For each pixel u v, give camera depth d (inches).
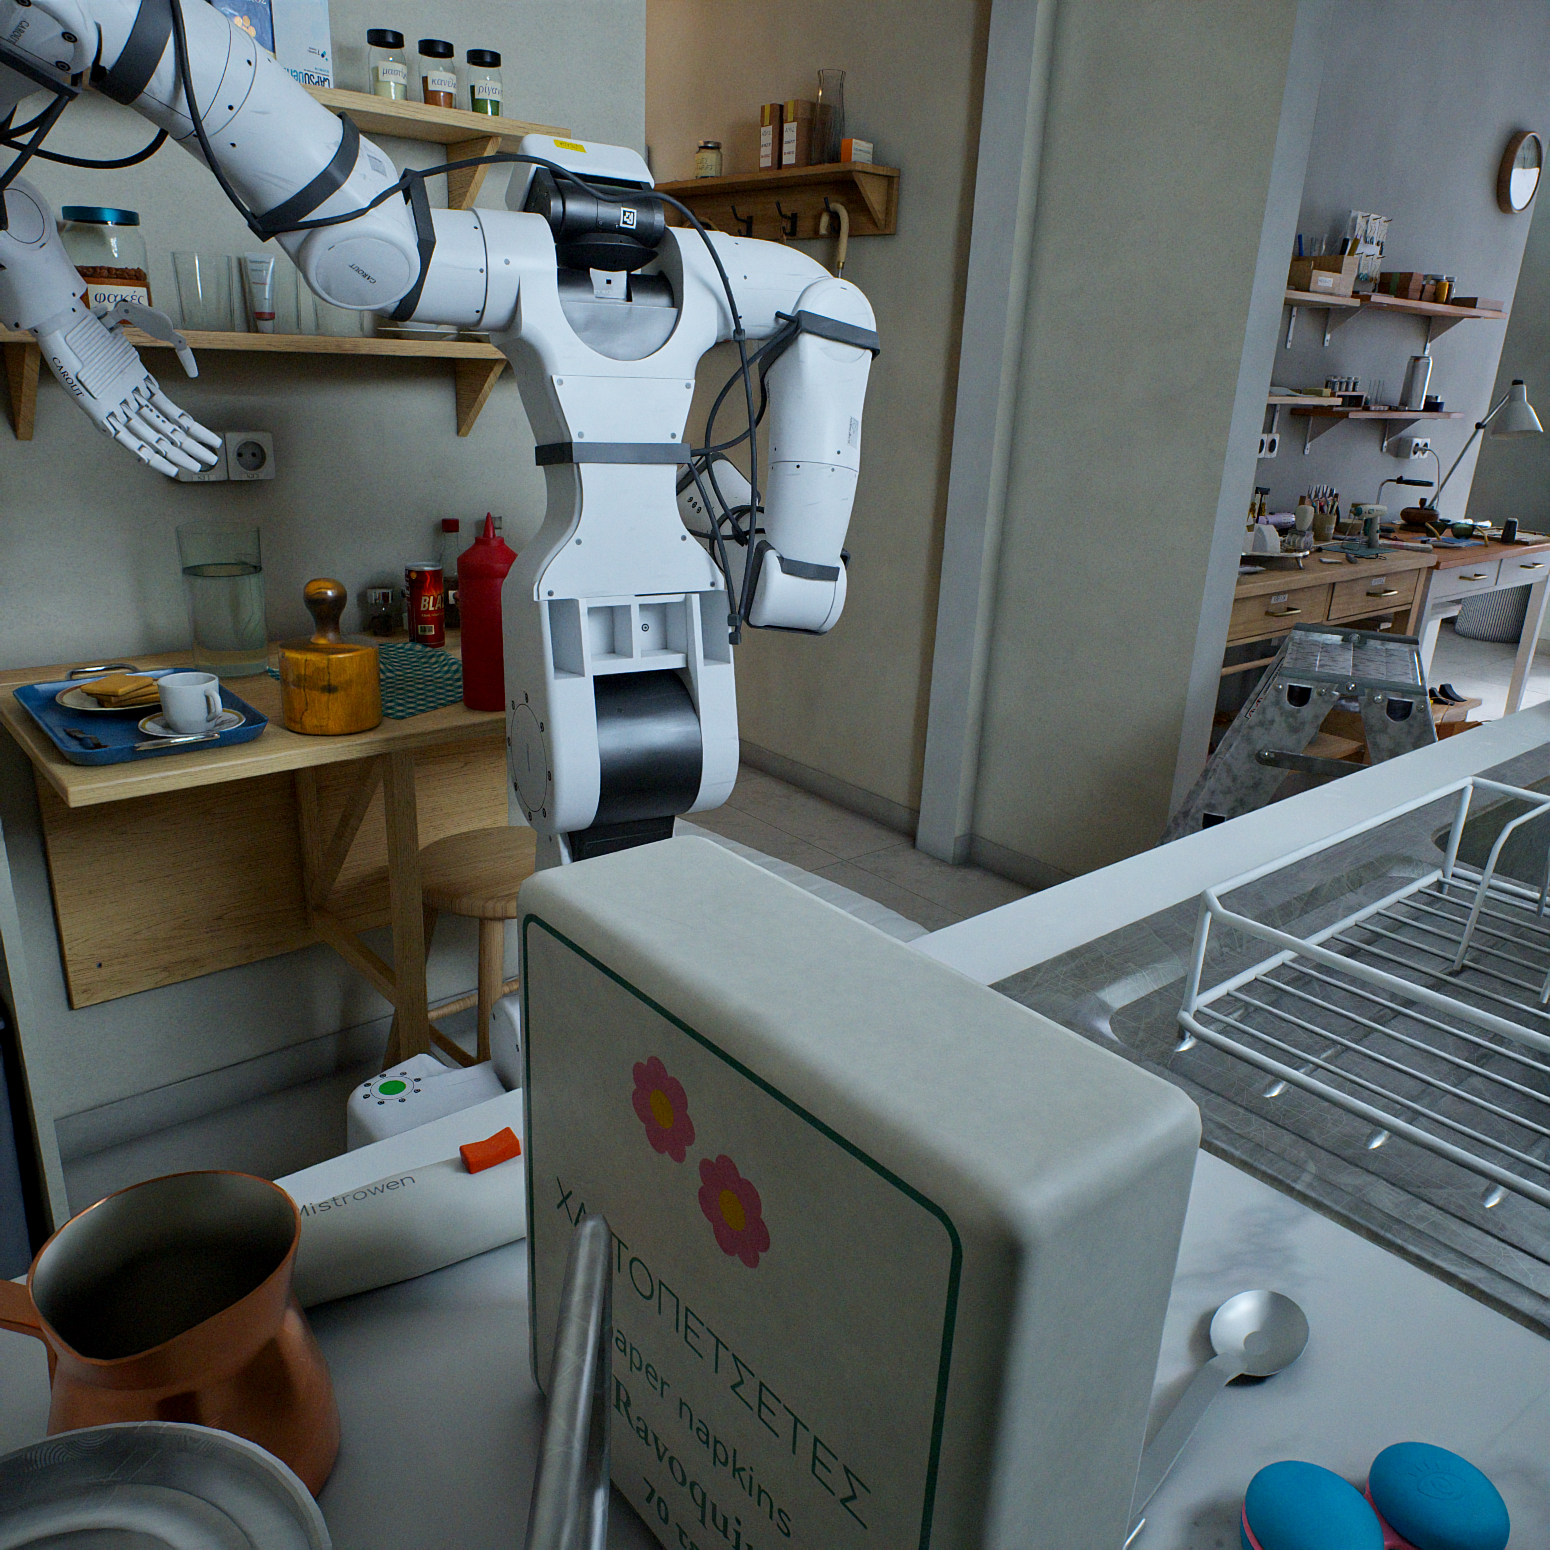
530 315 42.73
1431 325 153.39
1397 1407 14.52
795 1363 9.63
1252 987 24.59
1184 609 98.92
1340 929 25.97
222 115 34.50
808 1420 9.63
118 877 69.20
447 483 76.15
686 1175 10.41
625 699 47.22
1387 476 157.57
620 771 46.60
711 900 11.61
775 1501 10.24
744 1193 9.76
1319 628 85.09
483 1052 69.08
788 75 121.46
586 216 43.88
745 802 134.59
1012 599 112.02
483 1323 15.11
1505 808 35.88
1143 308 96.88
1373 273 135.88
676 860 12.47
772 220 125.87
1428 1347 15.44
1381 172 136.17
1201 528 96.51
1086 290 100.46
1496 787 28.23
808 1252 9.21
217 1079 77.06
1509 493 241.27
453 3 68.52
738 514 54.16
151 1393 11.39
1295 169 89.24
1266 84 86.58
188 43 33.04
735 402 136.57
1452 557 131.57
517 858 73.36
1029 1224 7.72
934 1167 8.08
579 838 49.32
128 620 66.61
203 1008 75.46
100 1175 71.29
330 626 55.59
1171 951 25.39
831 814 132.28
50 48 31.75
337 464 71.49
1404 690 69.86
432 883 69.20
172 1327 13.77
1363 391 147.34
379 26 66.41
